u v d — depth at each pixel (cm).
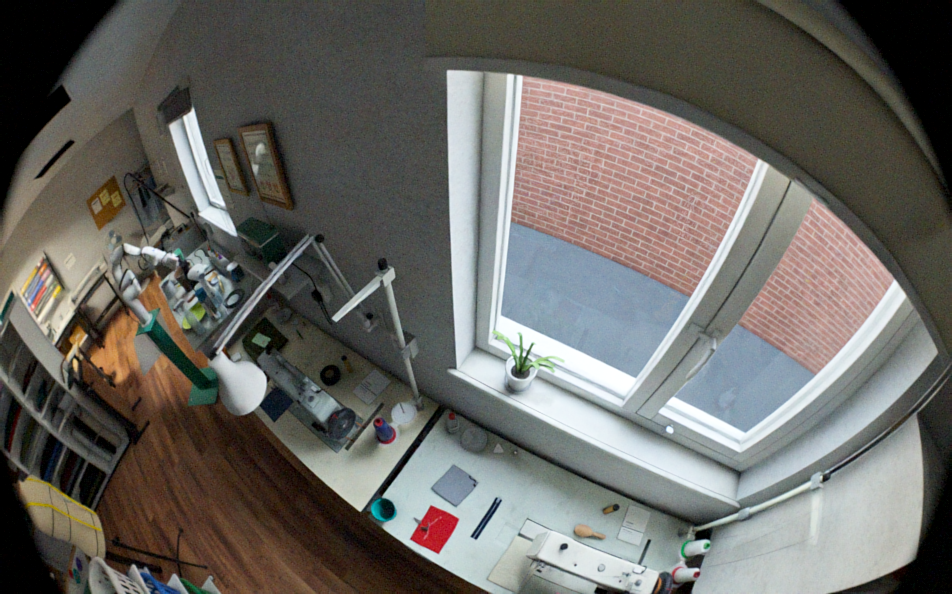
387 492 108.6
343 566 143.3
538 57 30.7
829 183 18.0
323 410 102.3
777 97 16.6
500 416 115.0
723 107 22.7
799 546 37.4
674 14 17.1
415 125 50.0
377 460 116.3
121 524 106.1
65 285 148.3
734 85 19.7
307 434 120.4
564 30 26.0
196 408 195.5
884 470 18.8
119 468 139.0
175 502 142.0
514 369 99.5
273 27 39.4
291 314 161.4
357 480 110.5
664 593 63.0
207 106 74.3
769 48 12.5
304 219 93.1
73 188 110.4
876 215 13.5
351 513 165.4
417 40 36.2
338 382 137.0
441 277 77.6
